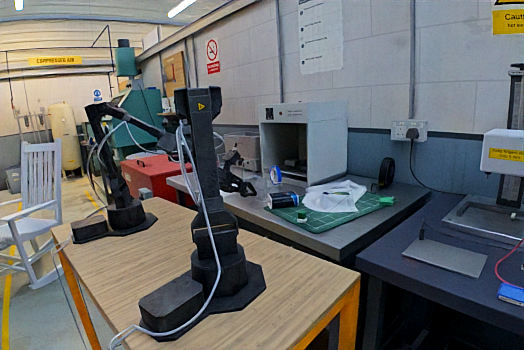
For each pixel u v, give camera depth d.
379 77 1.258
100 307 0.590
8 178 4.895
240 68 2.008
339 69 1.403
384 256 0.702
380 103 1.284
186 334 0.507
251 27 1.825
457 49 0.987
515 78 0.780
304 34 1.514
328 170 1.354
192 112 0.556
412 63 1.111
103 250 0.842
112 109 0.880
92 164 5.964
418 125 1.135
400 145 1.257
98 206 4.025
